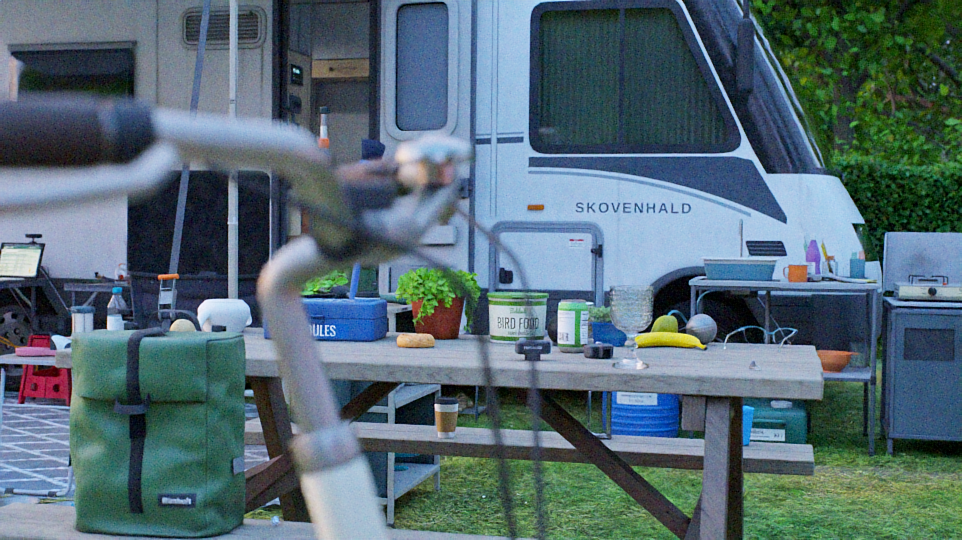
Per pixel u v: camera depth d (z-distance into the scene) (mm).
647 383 2422
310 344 731
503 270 6726
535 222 6717
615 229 6625
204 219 4694
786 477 5183
